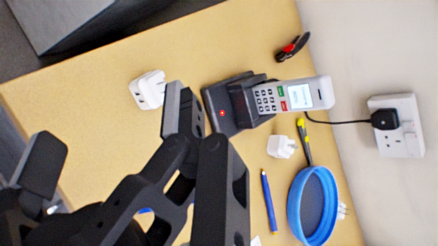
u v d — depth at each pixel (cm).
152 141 43.7
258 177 59.7
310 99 44.8
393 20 61.2
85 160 37.1
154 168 12.1
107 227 10.6
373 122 68.1
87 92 37.6
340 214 75.4
